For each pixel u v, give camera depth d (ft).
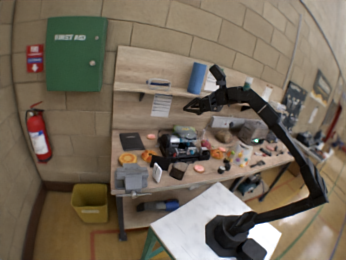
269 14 3.211
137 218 3.554
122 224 3.003
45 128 2.917
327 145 5.989
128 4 2.412
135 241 3.542
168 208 3.797
